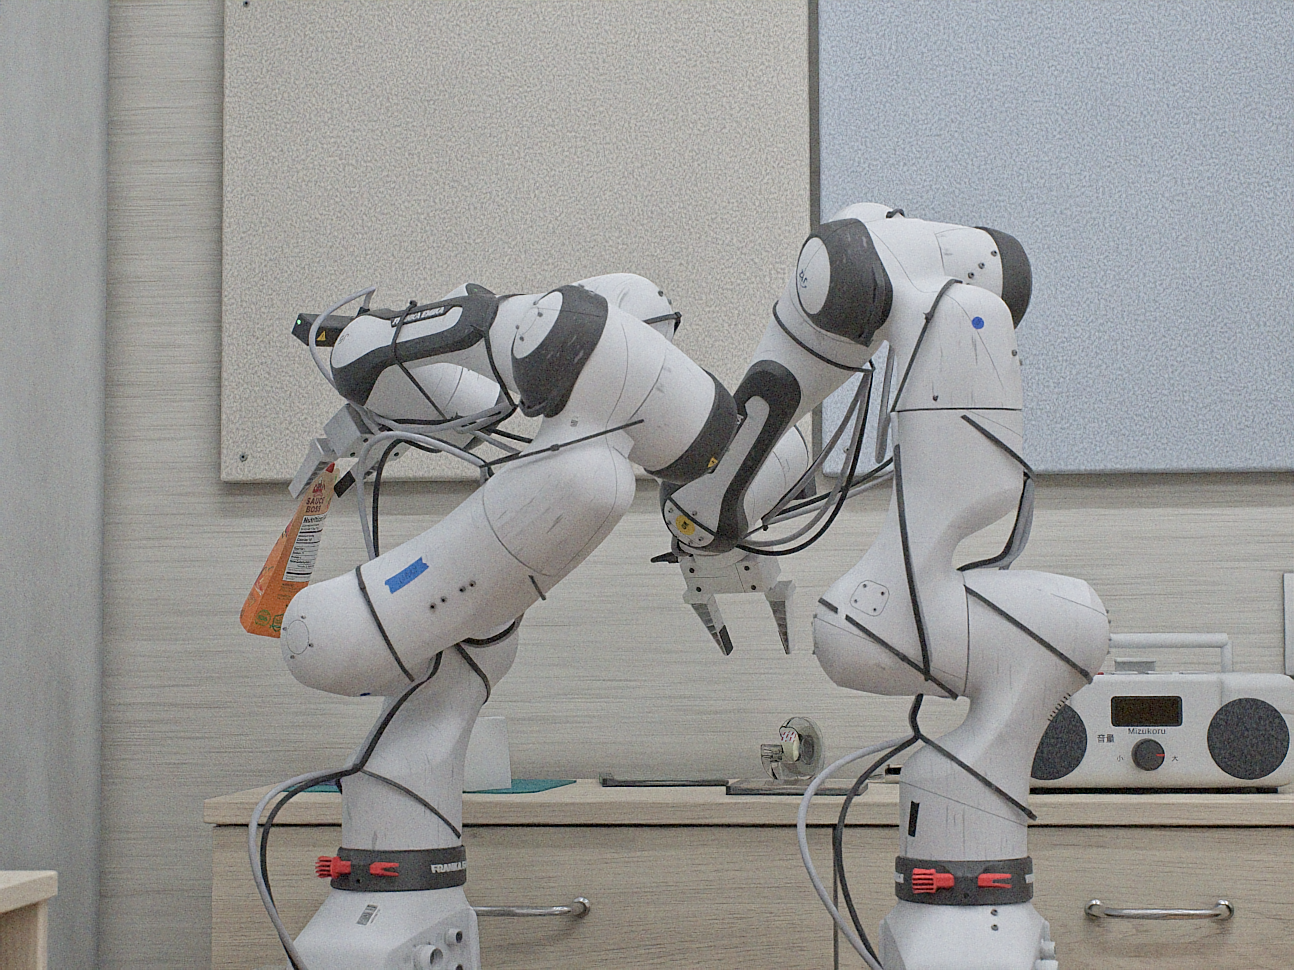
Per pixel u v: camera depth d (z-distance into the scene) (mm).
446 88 2912
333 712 2903
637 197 2883
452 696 2205
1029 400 2826
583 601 2886
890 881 2428
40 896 1644
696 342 2865
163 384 2949
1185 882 2403
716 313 2865
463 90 2910
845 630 2039
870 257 2093
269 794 2040
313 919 2142
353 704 2902
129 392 2952
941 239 2130
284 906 2480
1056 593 2049
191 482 2937
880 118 2863
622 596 2882
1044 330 2830
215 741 2913
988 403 2038
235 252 2921
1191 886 2402
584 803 2452
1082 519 2841
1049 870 2415
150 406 2948
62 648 2787
